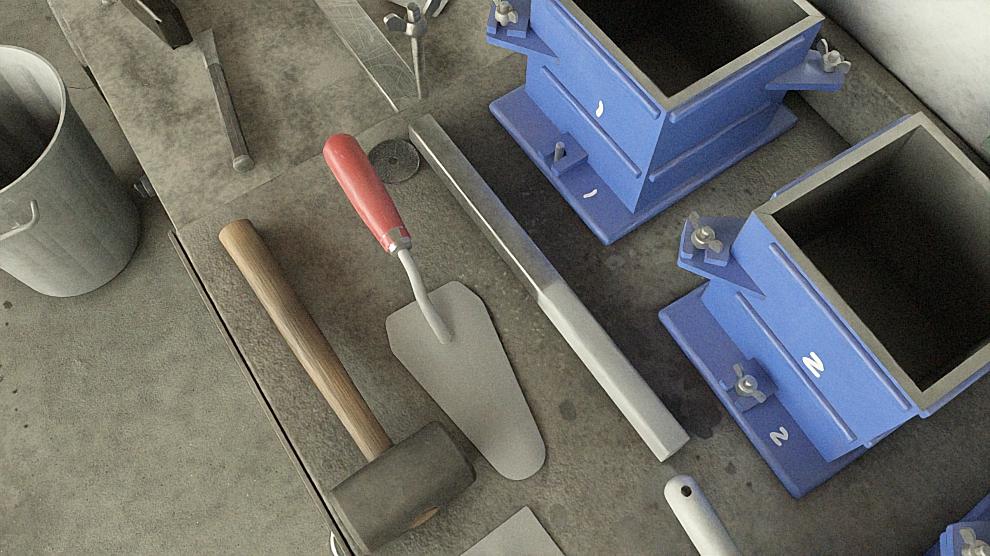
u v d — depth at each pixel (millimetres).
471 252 701
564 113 714
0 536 1400
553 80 689
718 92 585
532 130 743
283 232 709
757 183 733
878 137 561
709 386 649
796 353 573
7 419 1495
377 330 669
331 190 728
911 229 628
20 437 1480
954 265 604
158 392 1521
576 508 606
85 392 1520
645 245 705
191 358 1551
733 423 635
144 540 1401
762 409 628
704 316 663
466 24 985
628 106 611
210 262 696
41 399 1513
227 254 699
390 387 647
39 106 1493
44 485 1441
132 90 940
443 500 573
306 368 627
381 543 559
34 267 1459
